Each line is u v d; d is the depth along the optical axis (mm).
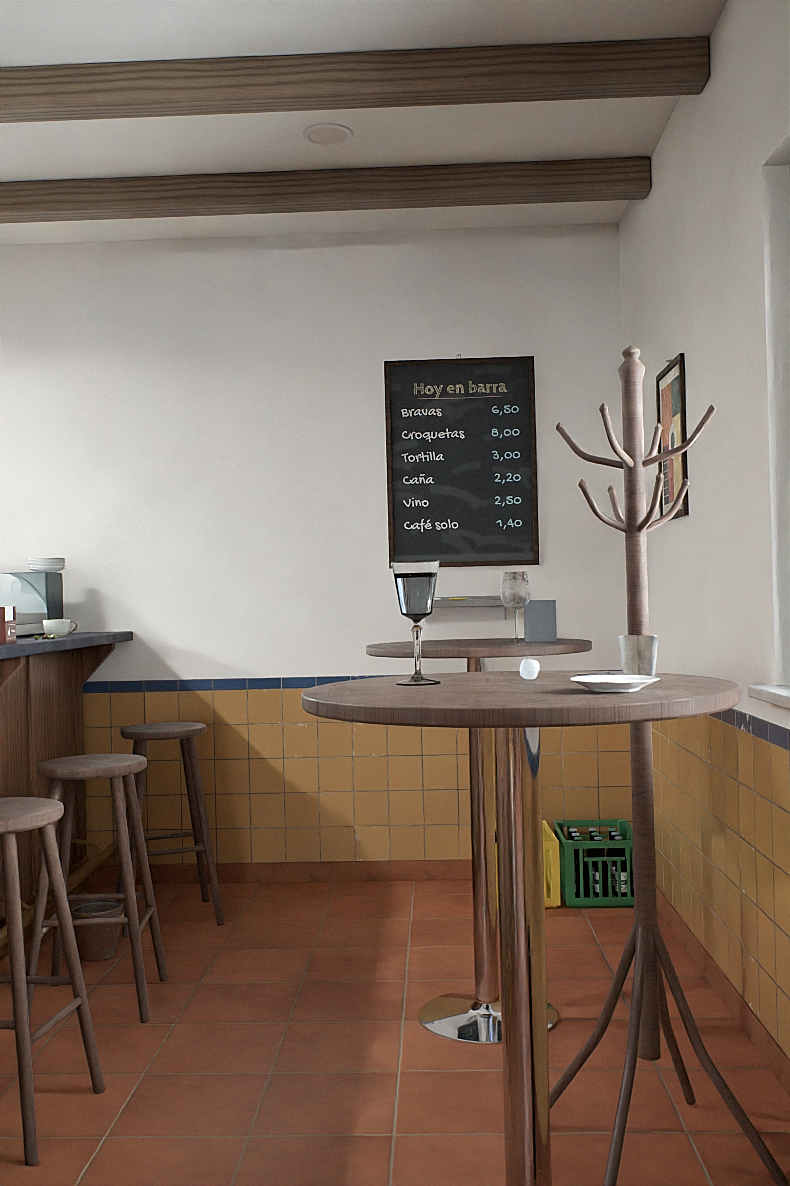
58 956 3479
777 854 2669
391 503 4680
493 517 4673
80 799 4607
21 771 3998
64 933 2671
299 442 4711
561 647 2902
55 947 3473
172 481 4730
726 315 3015
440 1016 3122
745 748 2925
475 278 4686
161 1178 2307
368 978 3488
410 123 3639
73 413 4746
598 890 4249
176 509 4729
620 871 4192
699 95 3250
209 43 3085
